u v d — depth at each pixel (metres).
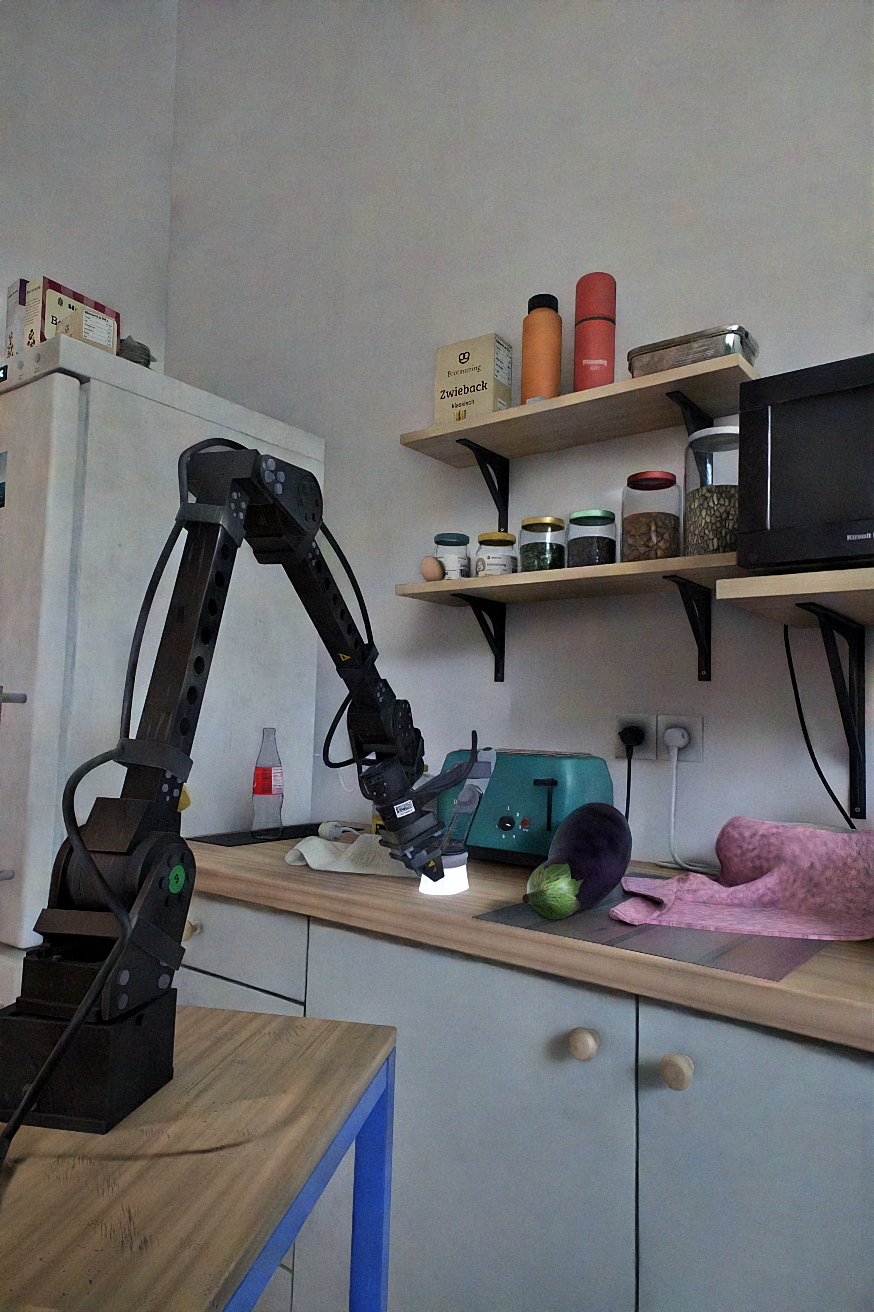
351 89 2.140
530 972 0.998
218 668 1.774
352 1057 0.701
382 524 1.971
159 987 0.632
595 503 1.637
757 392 1.098
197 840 1.589
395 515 1.949
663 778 1.513
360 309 2.066
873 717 1.318
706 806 1.463
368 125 2.094
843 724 1.287
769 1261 0.822
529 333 1.595
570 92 1.743
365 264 2.067
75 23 2.370
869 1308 0.771
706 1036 0.870
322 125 2.197
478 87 1.891
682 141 1.586
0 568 1.585
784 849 1.135
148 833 0.653
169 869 0.641
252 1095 0.628
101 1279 0.427
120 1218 0.476
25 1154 0.542
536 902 1.004
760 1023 0.817
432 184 1.953
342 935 1.182
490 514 1.786
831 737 1.352
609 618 1.600
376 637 1.957
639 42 1.656
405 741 1.165
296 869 1.330
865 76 1.401
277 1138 0.566
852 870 1.122
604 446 1.634
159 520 1.670
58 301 1.875
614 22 1.694
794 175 1.456
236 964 1.311
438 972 1.078
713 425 1.505
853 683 1.316
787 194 1.461
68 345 1.532
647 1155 0.899
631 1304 0.900
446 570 1.669
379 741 1.186
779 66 1.488
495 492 1.732
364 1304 0.735
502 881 1.281
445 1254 1.042
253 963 1.288
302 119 2.246
